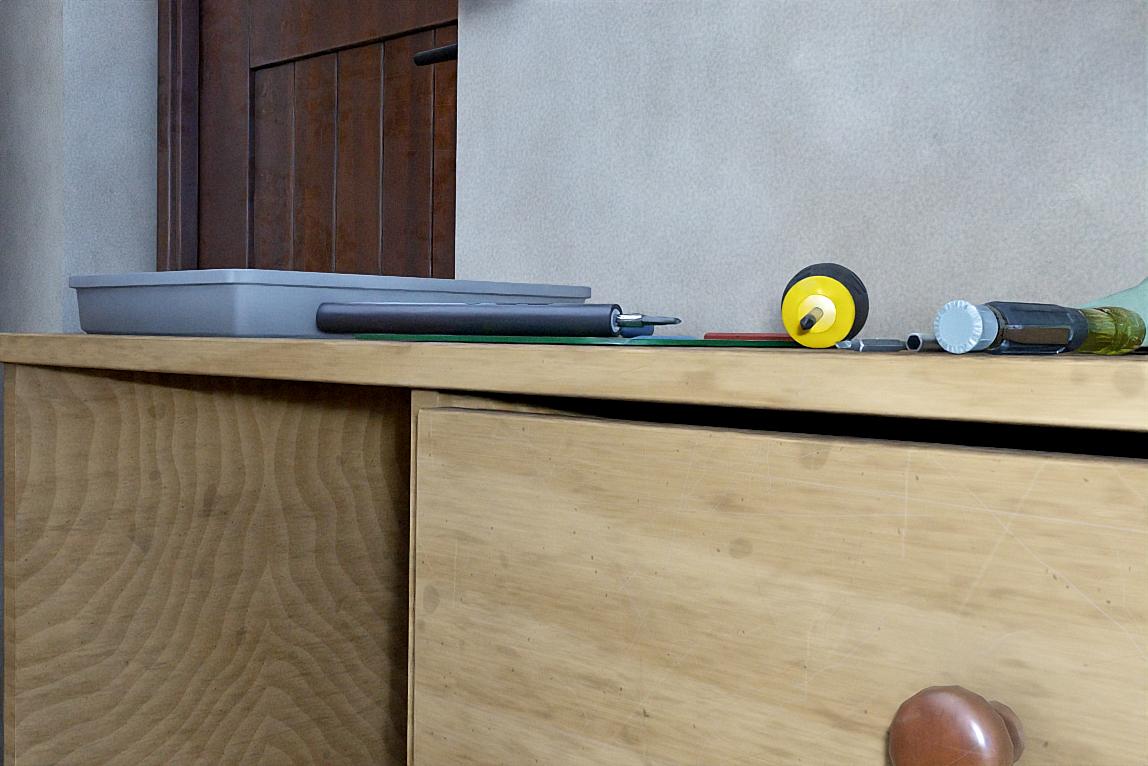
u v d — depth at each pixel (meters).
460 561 0.523
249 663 0.977
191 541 0.943
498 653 0.509
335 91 1.681
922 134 0.902
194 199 1.891
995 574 0.366
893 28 0.916
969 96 0.877
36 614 0.871
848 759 0.400
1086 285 0.824
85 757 0.896
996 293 0.866
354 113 1.652
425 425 0.537
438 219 1.542
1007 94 0.859
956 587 0.374
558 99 1.144
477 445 0.515
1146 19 0.797
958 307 0.397
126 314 0.804
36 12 1.862
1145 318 0.538
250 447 0.971
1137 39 0.800
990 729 0.340
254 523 0.976
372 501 1.045
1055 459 0.355
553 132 1.149
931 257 0.898
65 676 0.885
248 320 0.721
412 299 0.791
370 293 0.771
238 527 0.967
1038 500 0.357
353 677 1.039
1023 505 0.360
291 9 1.732
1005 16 0.859
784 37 0.979
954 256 0.887
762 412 0.706
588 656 0.475
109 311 0.818
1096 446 0.734
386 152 1.608
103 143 1.848
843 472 0.400
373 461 1.044
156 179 1.902
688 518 0.442
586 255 1.124
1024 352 0.421
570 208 1.136
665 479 0.449
